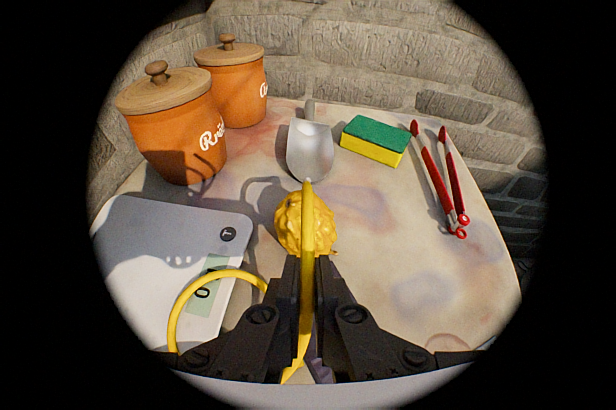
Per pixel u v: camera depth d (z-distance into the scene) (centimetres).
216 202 27.0
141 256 19.3
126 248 19.6
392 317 19.0
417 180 32.7
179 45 34.9
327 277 8.2
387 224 26.5
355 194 29.7
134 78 26.8
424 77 46.6
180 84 21.8
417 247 24.5
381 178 32.4
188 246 20.7
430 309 19.6
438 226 26.8
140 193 27.0
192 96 21.0
